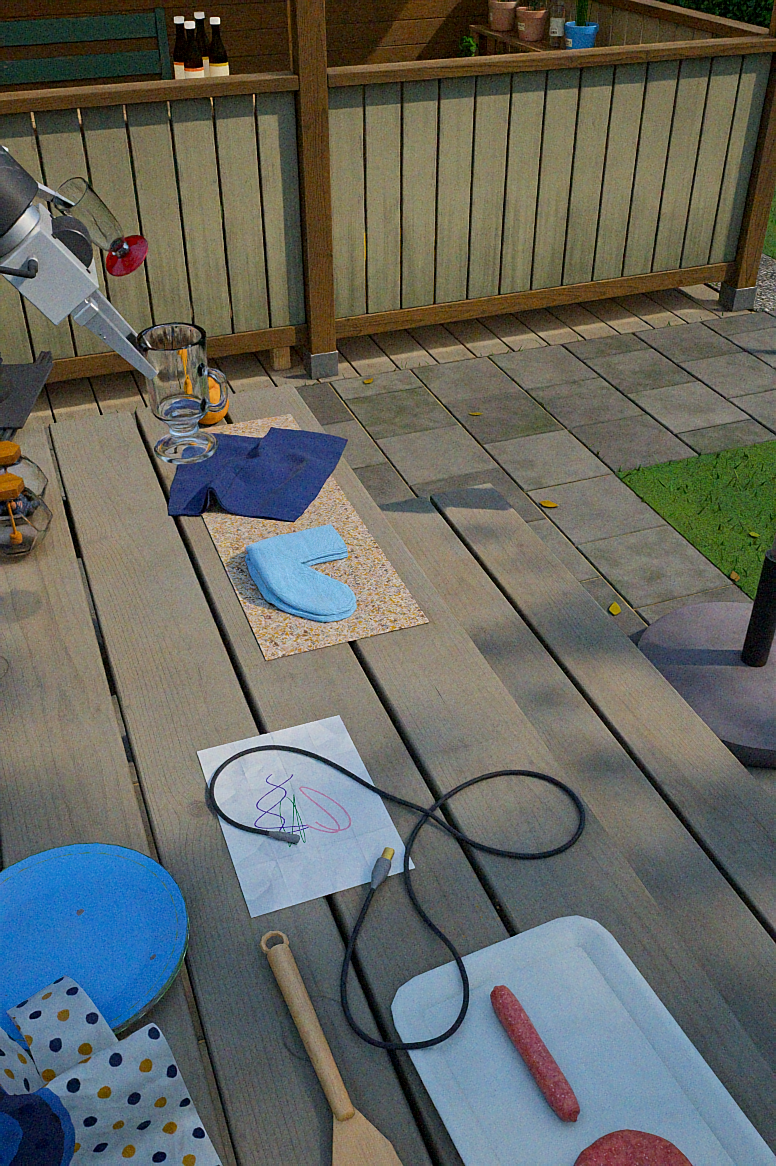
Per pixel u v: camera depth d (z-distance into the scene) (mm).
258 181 3328
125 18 5009
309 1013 922
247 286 3500
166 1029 932
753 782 1573
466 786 1159
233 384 3699
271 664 1330
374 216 3523
